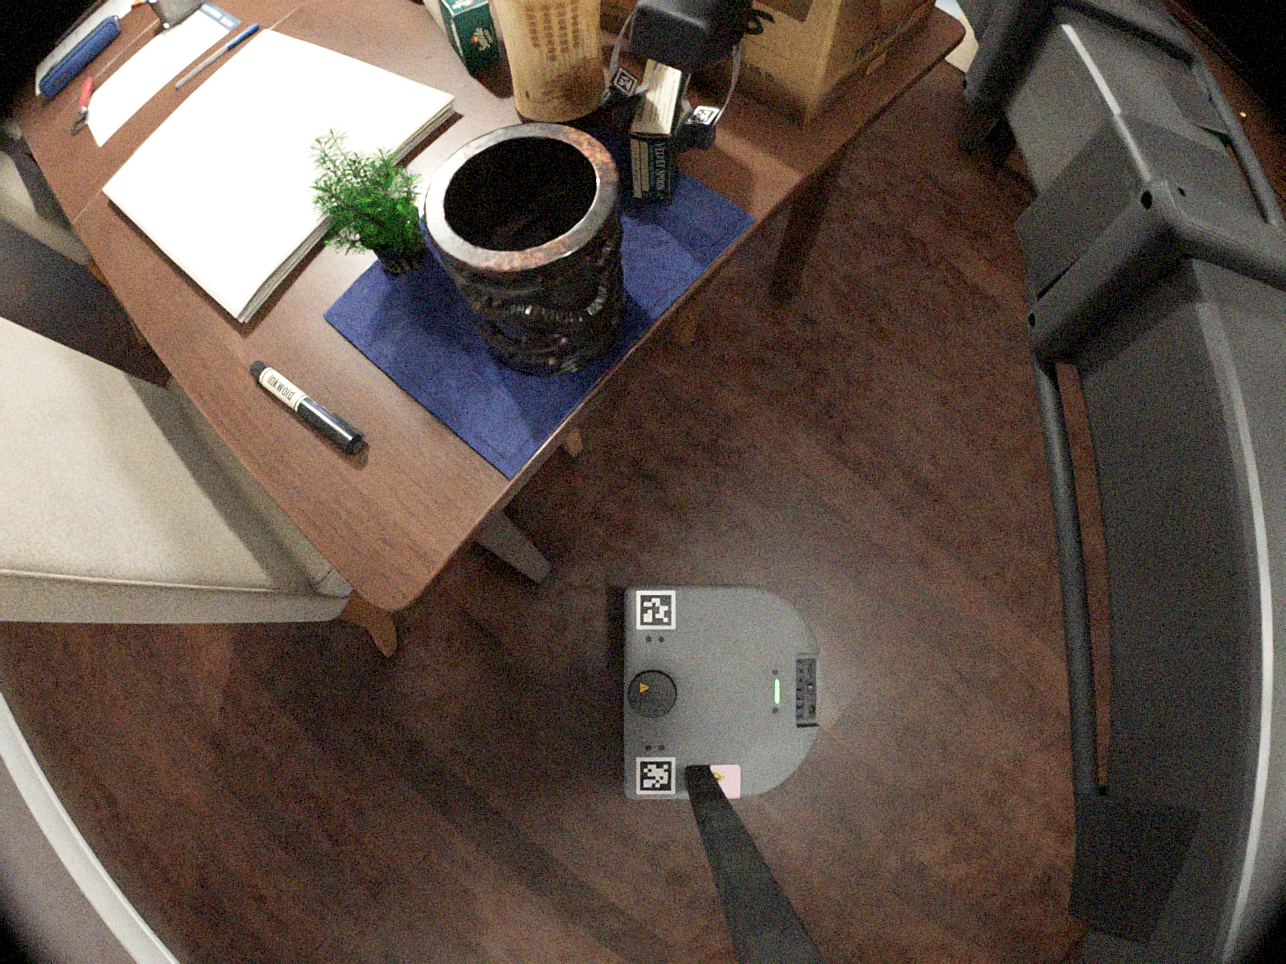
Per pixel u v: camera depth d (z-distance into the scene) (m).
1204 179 0.086
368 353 0.530
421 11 0.636
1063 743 1.172
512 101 0.591
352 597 0.908
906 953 1.093
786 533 1.271
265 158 0.569
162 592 0.510
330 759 1.192
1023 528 1.265
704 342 1.350
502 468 0.508
